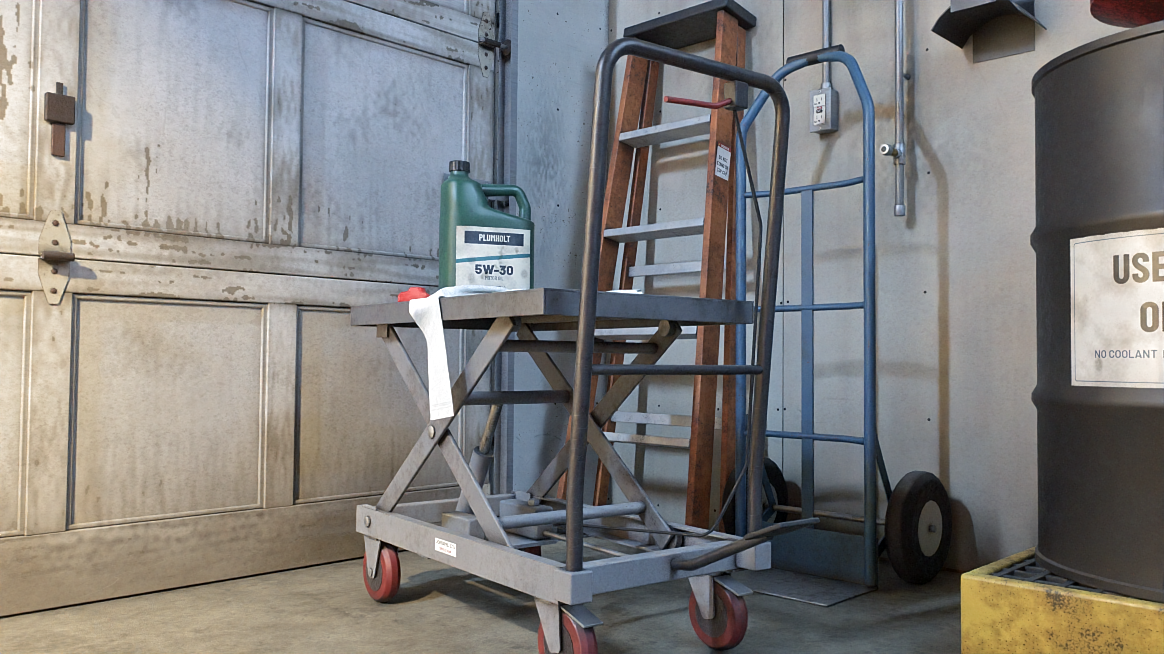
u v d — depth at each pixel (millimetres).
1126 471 1419
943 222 2264
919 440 2289
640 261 2932
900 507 2032
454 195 1940
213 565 2056
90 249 1889
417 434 2463
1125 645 1374
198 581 2032
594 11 3014
